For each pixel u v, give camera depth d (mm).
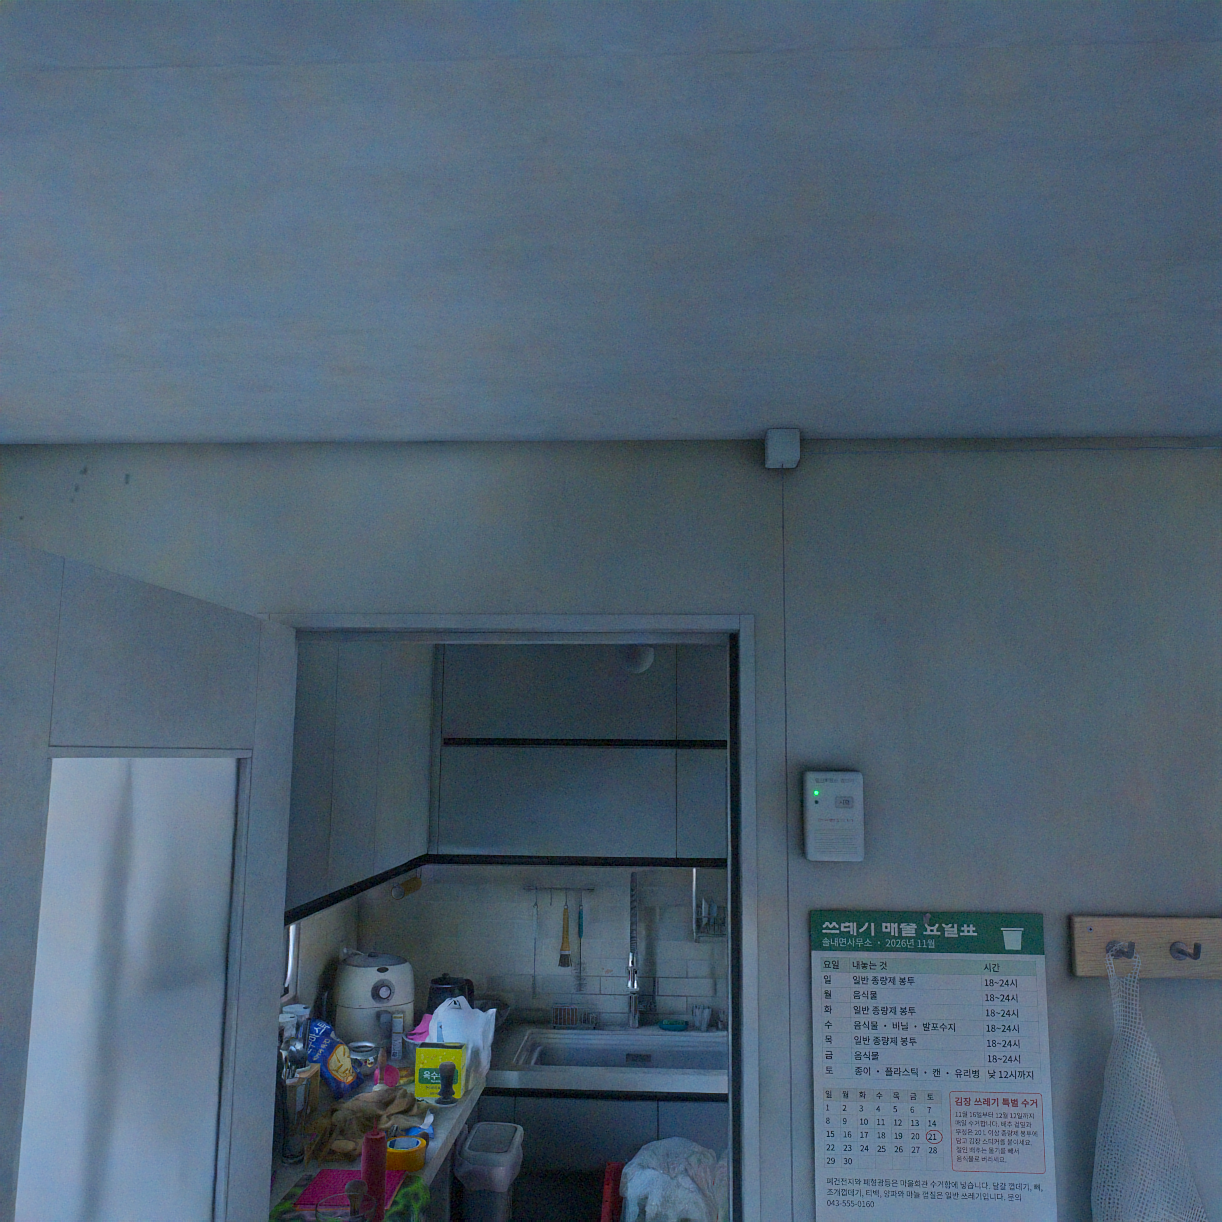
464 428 1455
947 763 1417
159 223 898
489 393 1313
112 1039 1045
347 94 720
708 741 3758
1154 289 1007
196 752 1185
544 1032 3833
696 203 858
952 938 1380
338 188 840
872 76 696
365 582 1492
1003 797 1407
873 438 1484
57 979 957
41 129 764
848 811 1381
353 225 898
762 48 598
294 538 1507
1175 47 665
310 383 1283
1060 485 1462
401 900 4023
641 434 1475
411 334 1131
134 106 735
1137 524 1449
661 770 3711
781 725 1435
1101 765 1406
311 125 756
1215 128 750
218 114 744
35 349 1182
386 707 3169
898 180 821
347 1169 2528
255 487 1520
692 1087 3293
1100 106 726
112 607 1015
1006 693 1426
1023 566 1449
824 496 1476
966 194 840
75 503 1531
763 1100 1369
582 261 960
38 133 769
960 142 769
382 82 707
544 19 569
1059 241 915
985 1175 1336
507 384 1281
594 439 1500
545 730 3751
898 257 947
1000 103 723
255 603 1496
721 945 3940
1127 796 1399
